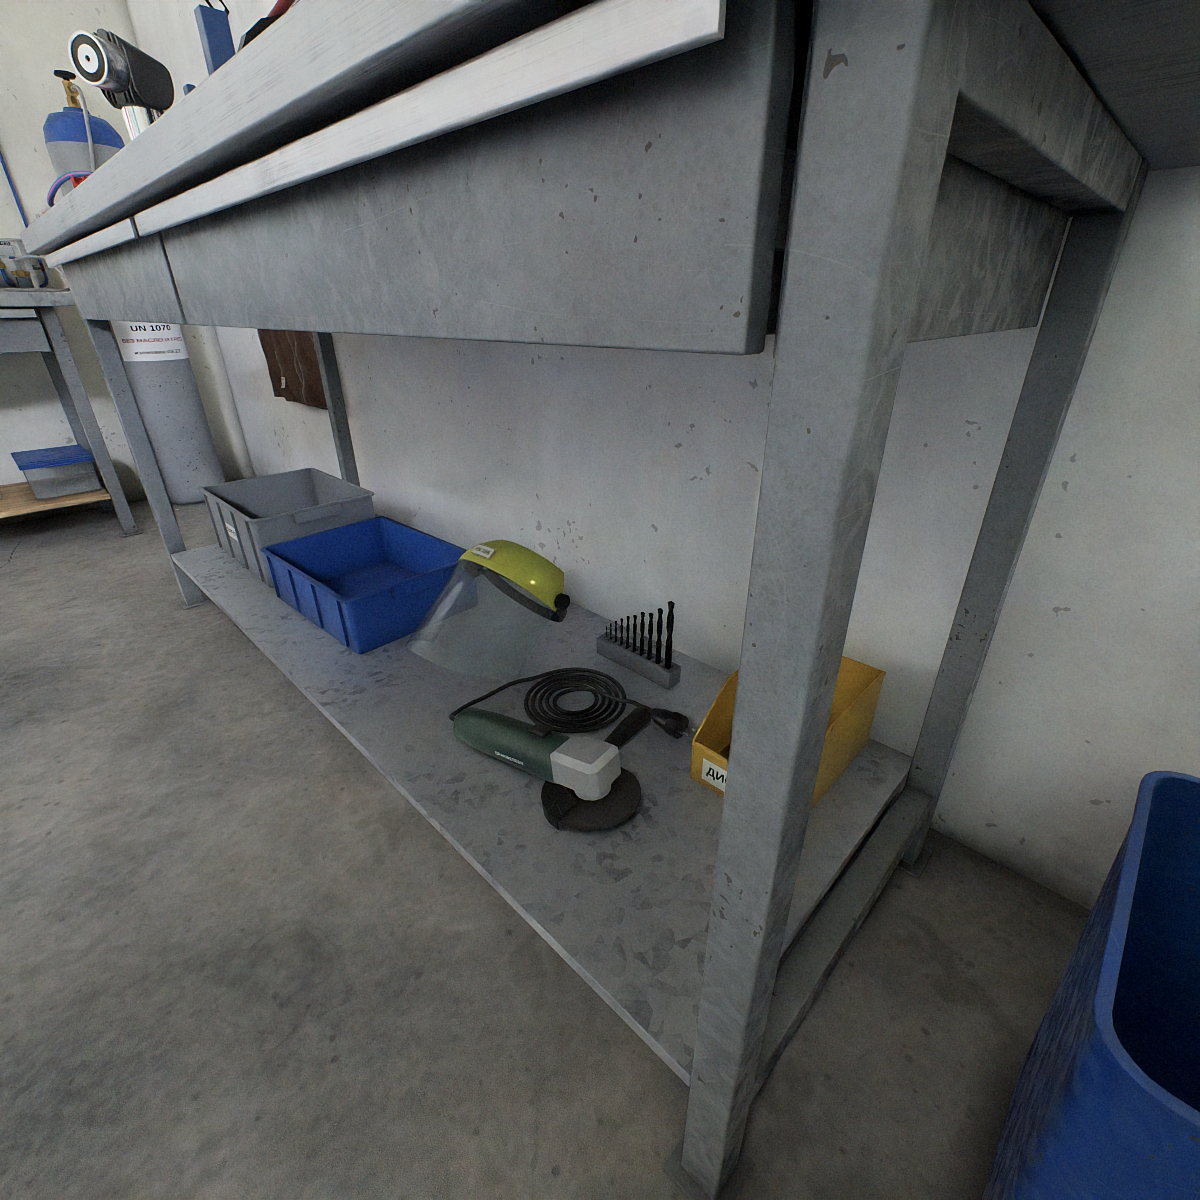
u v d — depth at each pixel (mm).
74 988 728
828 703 321
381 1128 602
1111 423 636
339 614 1089
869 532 857
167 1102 623
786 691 299
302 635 1186
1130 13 248
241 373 2529
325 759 1093
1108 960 351
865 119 199
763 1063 529
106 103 2155
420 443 1668
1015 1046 664
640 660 1035
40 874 875
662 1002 558
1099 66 304
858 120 201
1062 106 302
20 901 835
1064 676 743
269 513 1682
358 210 411
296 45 331
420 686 1024
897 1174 567
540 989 723
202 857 900
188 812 981
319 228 457
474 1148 587
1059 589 717
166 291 793
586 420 1183
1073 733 757
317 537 1371
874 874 703
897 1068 646
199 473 2488
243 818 968
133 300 933
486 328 356
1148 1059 566
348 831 943
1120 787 740
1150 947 538
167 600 1693
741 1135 536
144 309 903
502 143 301
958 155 307
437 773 833
